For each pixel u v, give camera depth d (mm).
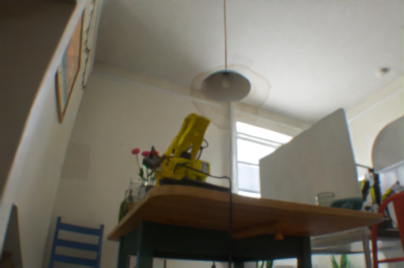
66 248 2046
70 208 2189
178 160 779
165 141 2822
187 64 2896
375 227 1123
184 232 892
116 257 2181
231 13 2272
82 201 2254
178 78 3113
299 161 1984
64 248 2039
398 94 2776
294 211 655
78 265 2030
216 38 2546
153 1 2183
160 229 865
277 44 2564
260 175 2430
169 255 1356
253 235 895
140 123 2789
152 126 2832
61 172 2275
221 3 2183
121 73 2940
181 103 3099
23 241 1242
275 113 3665
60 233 2074
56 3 169
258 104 3507
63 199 2193
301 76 2962
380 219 776
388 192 2059
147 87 2991
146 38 2571
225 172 2962
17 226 714
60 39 160
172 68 2961
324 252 2361
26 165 1112
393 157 4601
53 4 168
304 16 2232
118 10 2265
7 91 133
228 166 3009
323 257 3029
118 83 2874
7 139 124
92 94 2698
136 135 2718
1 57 139
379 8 2040
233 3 2176
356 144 3254
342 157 1603
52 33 159
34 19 157
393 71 2724
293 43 2533
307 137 1955
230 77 1703
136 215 786
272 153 2352
